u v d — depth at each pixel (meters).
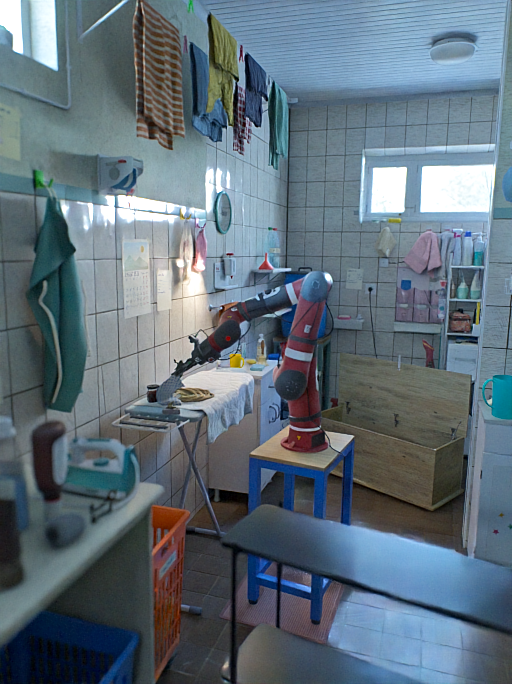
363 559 1.303
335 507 3.350
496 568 1.274
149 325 2.546
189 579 2.598
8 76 1.627
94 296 2.114
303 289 2.104
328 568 1.264
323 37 3.169
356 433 3.640
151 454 2.649
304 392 2.342
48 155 1.816
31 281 1.726
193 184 2.905
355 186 4.550
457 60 3.218
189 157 2.837
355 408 4.053
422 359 4.604
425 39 3.178
